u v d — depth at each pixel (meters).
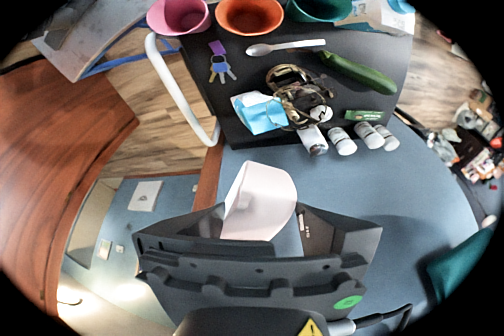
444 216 0.173
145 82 0.928
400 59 0.148
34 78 0.284
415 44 0.337
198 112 1.227
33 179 0.389
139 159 1.889
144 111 1.191
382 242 0.213
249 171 0.140
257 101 0.193
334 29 0.140
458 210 0.155
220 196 0.402
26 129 0.342
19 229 0.237
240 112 0.207
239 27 0.155
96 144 0.821
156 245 0.053
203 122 1.330
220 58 0.224
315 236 0.076
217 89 0.289
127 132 1.156
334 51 0.184
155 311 0.766
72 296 0.495
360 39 0.143
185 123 1.340
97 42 0.139
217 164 0.471
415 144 0.354
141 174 2.279
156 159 1.879
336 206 0.309
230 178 0.439
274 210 0.117
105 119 0.885
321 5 0.085
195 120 0.330
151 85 0.959
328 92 0.158
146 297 0.899
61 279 0.763
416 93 0.732
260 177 0.134
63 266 1.136
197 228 0.077
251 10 0.115
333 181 0.357
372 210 0.273
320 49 0.187
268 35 0.175
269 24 0.124
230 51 0.210
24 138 0.338
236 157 0.495
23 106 0.290
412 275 0.123
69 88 0.544
